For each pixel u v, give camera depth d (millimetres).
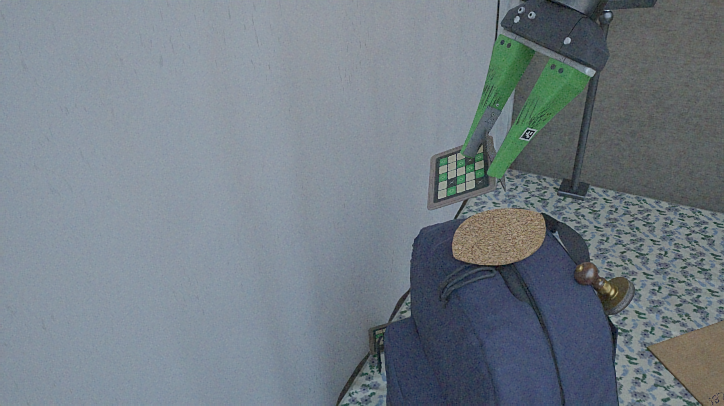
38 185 387
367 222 877
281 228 666
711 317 1038
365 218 868
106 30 404
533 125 503
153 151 470
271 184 628
